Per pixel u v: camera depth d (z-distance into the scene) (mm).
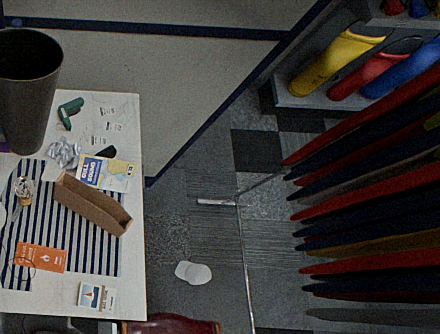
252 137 1902
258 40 803
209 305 1623
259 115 1945
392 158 784
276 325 1598
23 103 602
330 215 998
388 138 835
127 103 886
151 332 1119
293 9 717
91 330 984
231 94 1001
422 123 770
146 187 1799
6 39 589
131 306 731
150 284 1651
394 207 774
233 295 1638
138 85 990
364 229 848
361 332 1591
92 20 774
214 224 1746
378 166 820
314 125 1928
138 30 793
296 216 1087
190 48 840
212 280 1659
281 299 1634
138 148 847
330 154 962
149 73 937
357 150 910
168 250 1703
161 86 988
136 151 844
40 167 827
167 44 832
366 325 1601
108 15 759
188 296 1635
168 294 1637
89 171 786
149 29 788
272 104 1856
